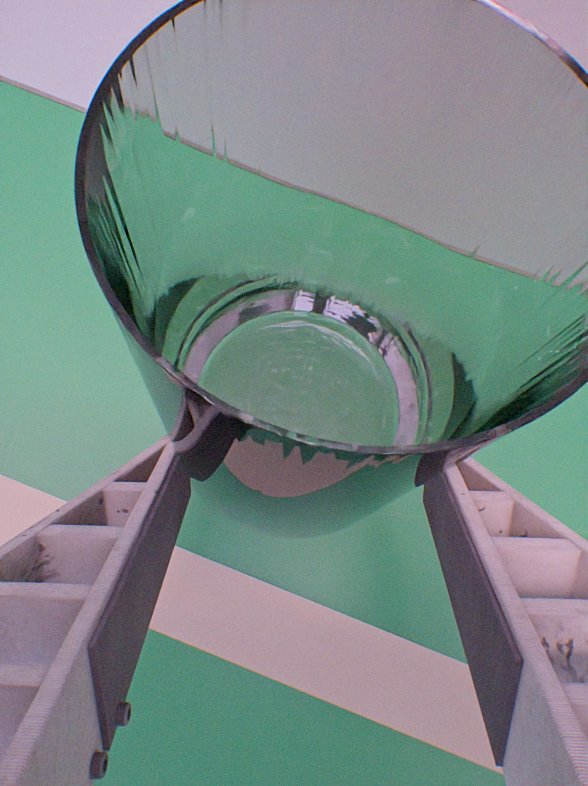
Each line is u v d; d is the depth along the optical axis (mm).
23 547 100
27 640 91
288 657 148
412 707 147
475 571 97
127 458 160
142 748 140
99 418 163
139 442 162
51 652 91
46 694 71
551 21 117
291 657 148
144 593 104
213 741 141
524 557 100
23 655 92
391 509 162
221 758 141
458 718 147
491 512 115
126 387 166
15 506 154
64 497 156
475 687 96
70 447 160
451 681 149
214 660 147
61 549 103
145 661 146
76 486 157
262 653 148
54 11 162
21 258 176
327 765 142
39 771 66
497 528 116
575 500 167
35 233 179
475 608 96
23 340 168
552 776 68
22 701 74
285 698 146
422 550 159
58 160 187
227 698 144
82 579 105
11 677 74
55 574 105
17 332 169
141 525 105
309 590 154
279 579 154
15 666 75
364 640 151
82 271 176
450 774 143
